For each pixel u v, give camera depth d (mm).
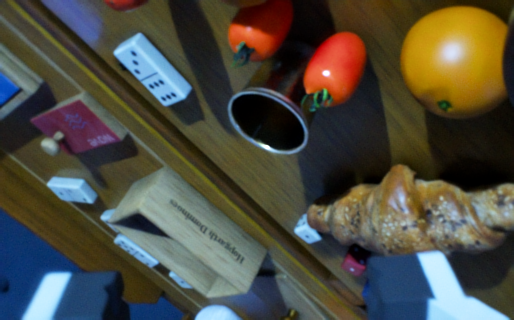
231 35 309
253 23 303
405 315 113
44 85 515
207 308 742
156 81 420
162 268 727
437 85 267
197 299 757
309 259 558
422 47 269
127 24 406
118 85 471
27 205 702
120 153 550
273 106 369
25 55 491
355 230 406
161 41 405
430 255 123
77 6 414
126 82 475
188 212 530
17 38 477
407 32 315
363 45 322
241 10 310
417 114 356
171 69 417
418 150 379
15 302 1082
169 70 415
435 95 271
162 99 434
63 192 646
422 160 384
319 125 401
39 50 476
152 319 1228
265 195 497
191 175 524
